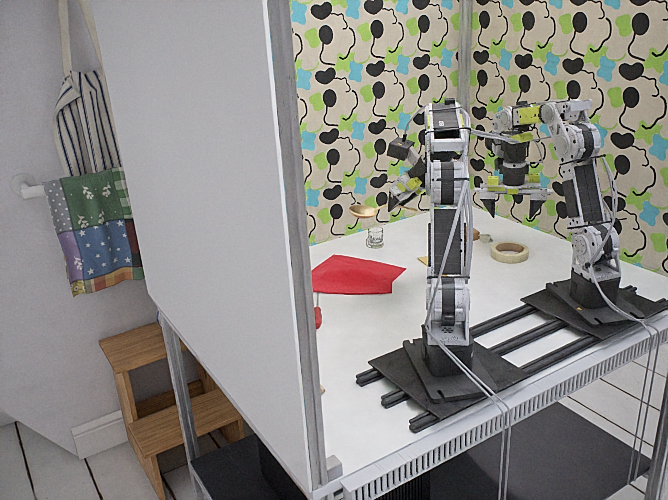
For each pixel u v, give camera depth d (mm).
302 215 832
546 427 1938
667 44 1460
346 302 1588
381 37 1836
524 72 1835
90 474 2195
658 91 1507
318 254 1874
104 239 1934
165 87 1101
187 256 1263
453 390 1171
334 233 1969
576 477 1743
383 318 1503
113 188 1919
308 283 873
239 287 1038
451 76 2020
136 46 1189
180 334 1522
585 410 2351
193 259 1231
